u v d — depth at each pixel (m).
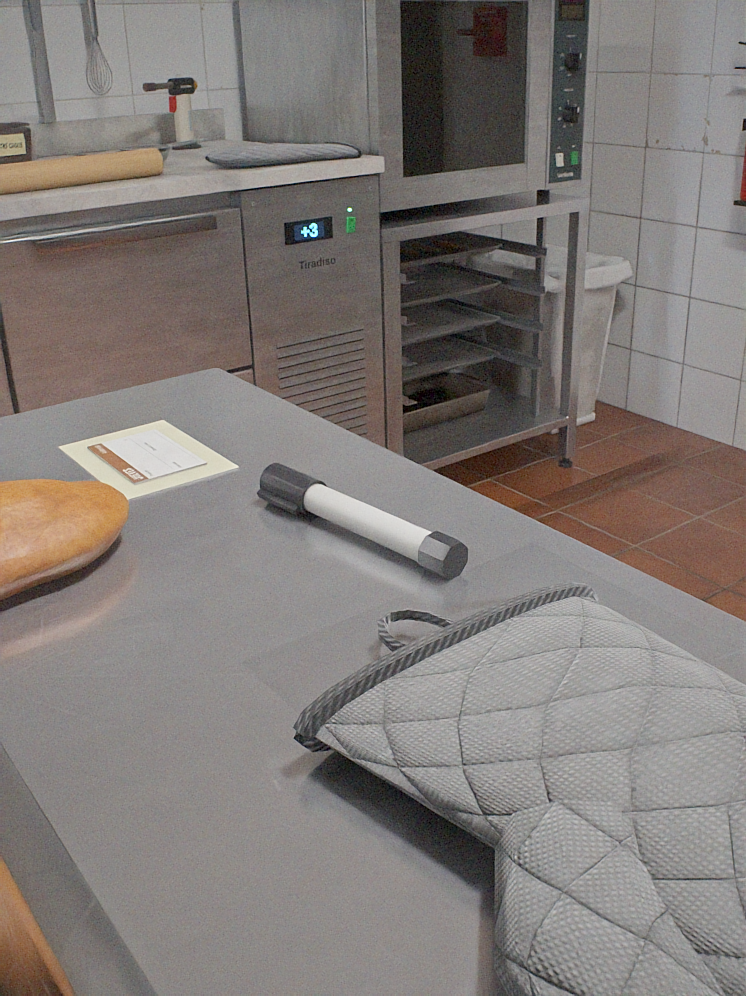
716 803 0.267
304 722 0.324
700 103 2.683
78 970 0.184
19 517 0.443
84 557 0.448
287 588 0.441
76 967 0.184
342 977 0.256
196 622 0.417
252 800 0.318
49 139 2.274
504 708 0.316
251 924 0.273
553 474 2.763
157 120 2.411
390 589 0.438
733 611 2.088
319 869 0.291
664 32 2.711
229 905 0.279
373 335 2.189
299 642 0.401
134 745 0.345
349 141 2.179
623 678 0.325
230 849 0.299
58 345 1.772
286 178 1.914
